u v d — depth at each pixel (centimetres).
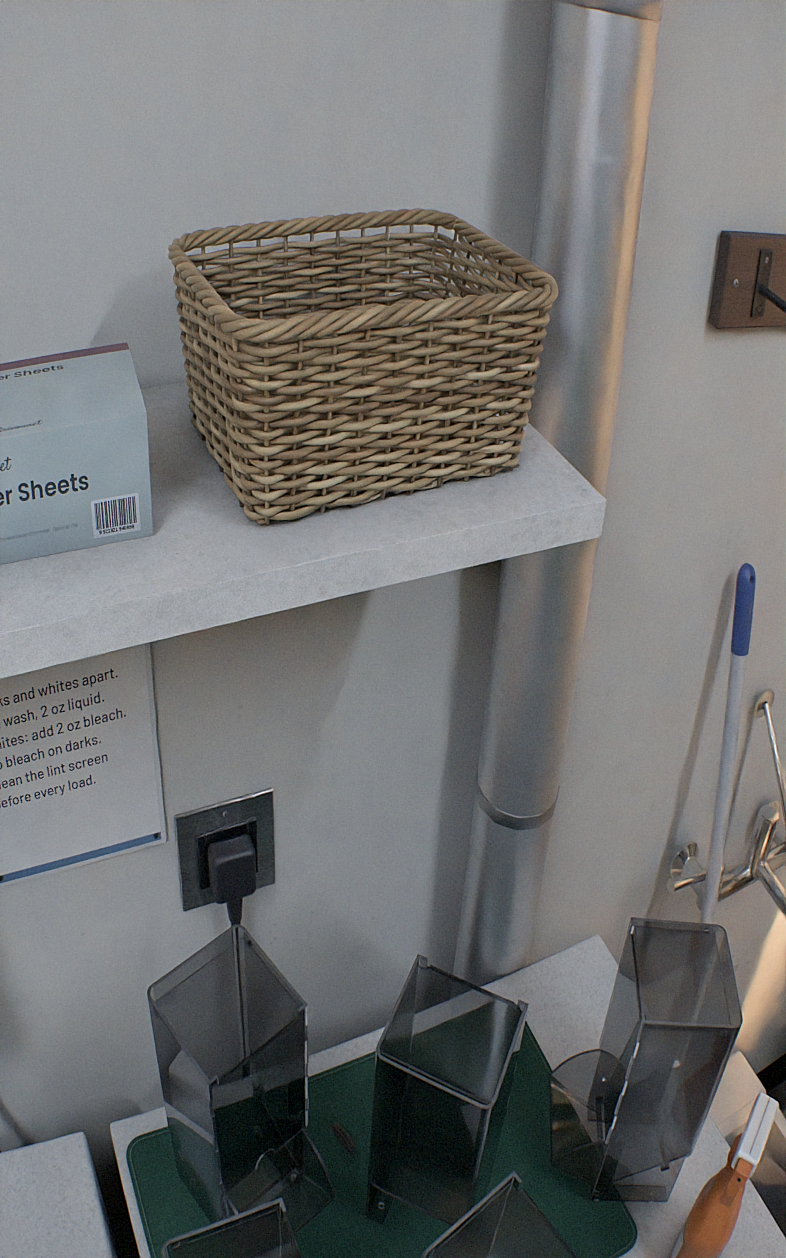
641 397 103.4
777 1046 211.0
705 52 87.3
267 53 71.0
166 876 103.4
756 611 129.6
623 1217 95.3
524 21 78.5
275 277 73.8
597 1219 95.2
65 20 62.9
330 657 100.2
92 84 66.2
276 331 55.6
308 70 73.1
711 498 115.4
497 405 66.8
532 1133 103.1
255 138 73.8
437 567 65.4
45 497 57.8
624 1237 93.5
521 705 101.5
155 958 108.0
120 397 59.6
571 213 78.9
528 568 94.8
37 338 73.1
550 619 96.3
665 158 91.1
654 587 117.6
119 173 70.3
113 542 61.1
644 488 109.5
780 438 116.7
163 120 70.0
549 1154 101.1
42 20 62.1
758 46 89.4
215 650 93.7
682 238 96.4
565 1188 98.0
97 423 57.2
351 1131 102.4
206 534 62.5
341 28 72.5
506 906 114.3
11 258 69.3
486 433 67.9
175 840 101.8
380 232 82.3
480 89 80.0
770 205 99.5
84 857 96.6
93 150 68.6
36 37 62.5
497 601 102.0
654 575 116.7
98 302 74.2
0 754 87.0
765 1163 178.5
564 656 98.8
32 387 60.5
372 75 75.5
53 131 66.5
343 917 118.7
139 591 57.3
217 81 70.4
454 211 84.3
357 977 125.2
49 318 72.9
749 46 88.9
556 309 83.2
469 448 67.5
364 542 62.9
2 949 97.8
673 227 95.3
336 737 105.3
